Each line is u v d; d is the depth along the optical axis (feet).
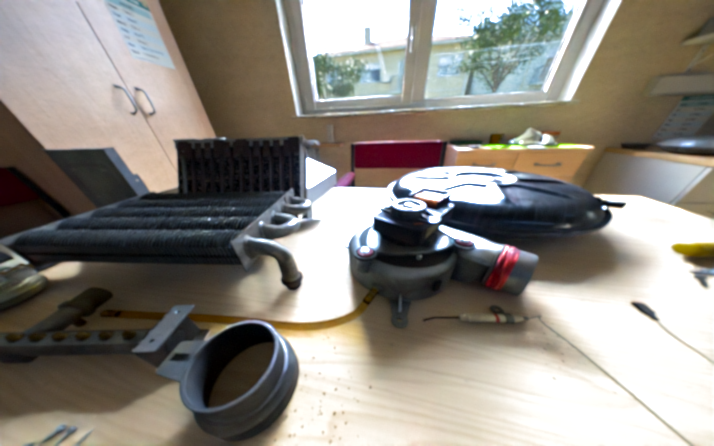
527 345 0.585
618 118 3.601
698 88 3.122
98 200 1.638
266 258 1.028
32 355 0.552
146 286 0.876
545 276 0.833
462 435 0.424
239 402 0.370
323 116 4.488
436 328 0.644
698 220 1.198
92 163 1.357
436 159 3.442
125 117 3.052
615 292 0.744
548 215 0.910
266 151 1.239
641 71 3.220
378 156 3.613
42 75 2.318
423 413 0.458
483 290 0.779
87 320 0.727
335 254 1.035
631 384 0.491
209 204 1.000
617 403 0.460
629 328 0.619
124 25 2.959
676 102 3.342
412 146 3.440
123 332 0.547
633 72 3.244
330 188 2.114
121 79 2.975
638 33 3.006
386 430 0.436
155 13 3.314
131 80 3.086
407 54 3.895
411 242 0.688
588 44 3.315
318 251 1.066
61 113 2.470
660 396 0.469
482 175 1.465
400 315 0.680
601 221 0.953
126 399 0.506
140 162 3.275
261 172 1.292
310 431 0.439
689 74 3.064
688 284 0.764
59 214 3.202
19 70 2.176
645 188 3.233
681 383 0.489
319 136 4.876
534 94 3.909
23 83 2.205
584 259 0.920
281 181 1.281
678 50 3.024
